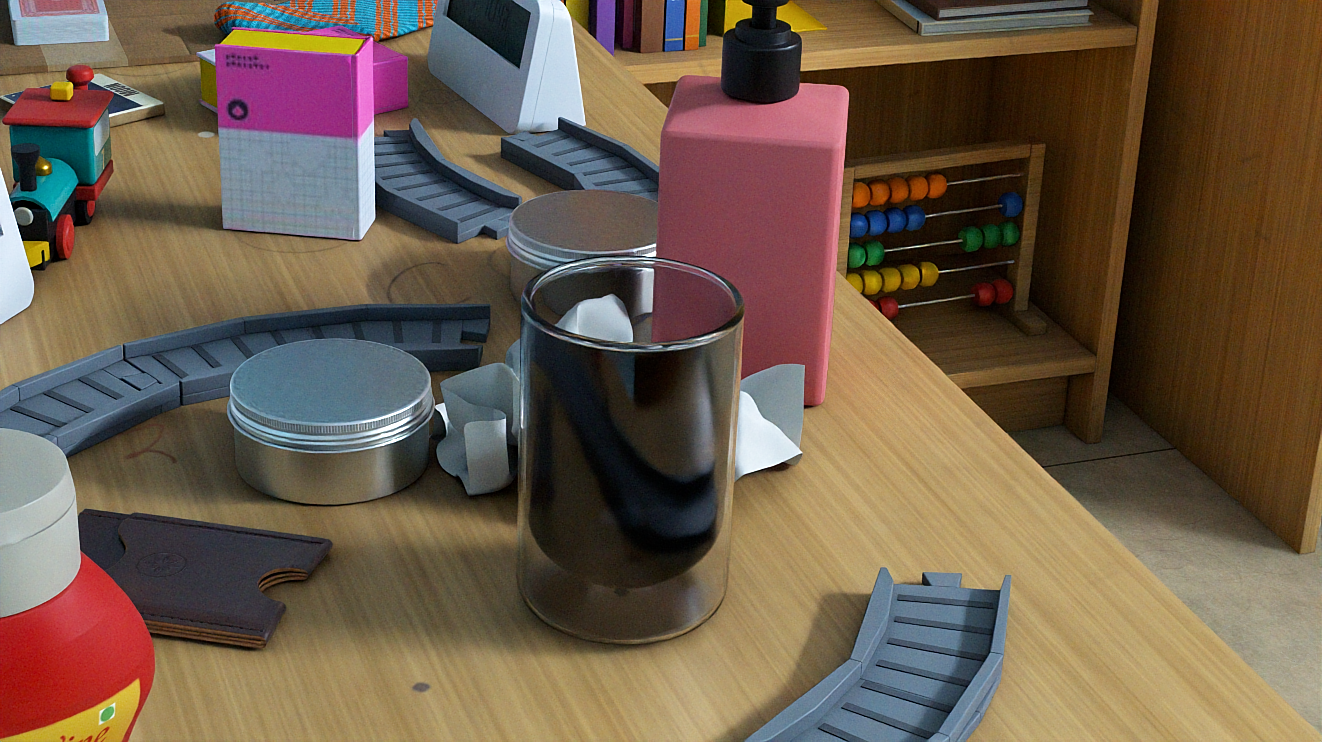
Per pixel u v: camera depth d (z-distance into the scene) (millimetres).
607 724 823
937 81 2441
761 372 1021
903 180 2260
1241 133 2181
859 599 905
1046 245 2385
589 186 1256
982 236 2320
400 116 1380
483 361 1084
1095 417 2344
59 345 1083
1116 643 883
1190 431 2323
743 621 888
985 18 2136
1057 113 2333
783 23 1023
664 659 862
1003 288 2355
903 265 2308
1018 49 2137
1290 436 2160
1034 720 835
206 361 1062
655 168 1284
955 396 1069
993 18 2137
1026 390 2358
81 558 614
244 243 1200
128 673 618
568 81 1354
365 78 1185
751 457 961
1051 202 2365
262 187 1201
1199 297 2280
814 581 916
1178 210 2298
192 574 890
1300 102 2088
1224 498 2264
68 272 1159
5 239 1105
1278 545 2184
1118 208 2248
